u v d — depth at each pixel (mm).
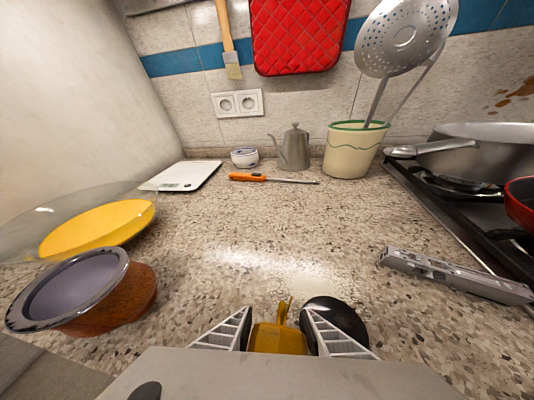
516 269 172
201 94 501
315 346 78
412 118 438
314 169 481
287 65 380
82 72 348
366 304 176
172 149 606
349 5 303
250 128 548
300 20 327
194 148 638
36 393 649
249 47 400
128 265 154
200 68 452
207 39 404
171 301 195
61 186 330
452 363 135
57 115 317
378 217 289
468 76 362
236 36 390
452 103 400
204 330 168
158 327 174
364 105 438
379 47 221
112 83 403
